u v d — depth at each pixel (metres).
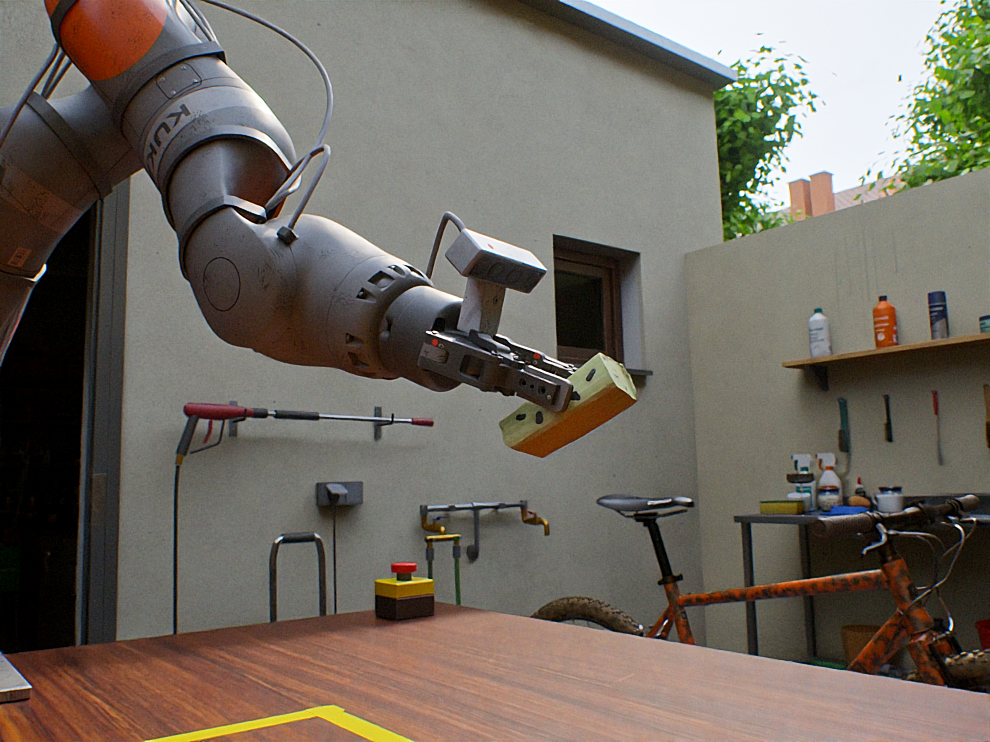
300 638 1.117
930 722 0.662
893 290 3.532
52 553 4.176
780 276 3.971
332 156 3.173
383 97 3.353
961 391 3.287
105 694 0.827
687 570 4.145
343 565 2.995
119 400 2.579
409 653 1.003
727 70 4.697
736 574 4.059
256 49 3.028
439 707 0.757
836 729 0.654
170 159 0.749
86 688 0.853
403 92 3.418
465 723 0.705
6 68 2.498
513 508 3.509
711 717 0.700
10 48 2.511
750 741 0.633
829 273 3.771
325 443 3.011
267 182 0.783
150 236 2.711
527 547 3.531
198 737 0.679
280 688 0.842
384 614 1.276
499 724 0.699
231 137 0.742
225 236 0.668
